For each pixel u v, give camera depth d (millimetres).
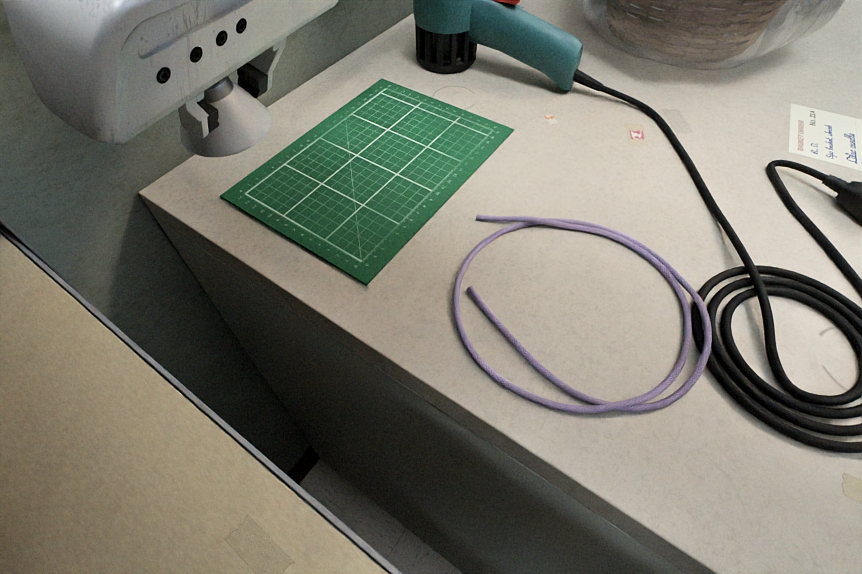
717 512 264
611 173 442
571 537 357
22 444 244
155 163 441
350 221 404
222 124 298
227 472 234
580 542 352
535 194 425
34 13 170
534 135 479
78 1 166
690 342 326
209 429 248
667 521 262
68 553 213
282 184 435
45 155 362
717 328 337
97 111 192
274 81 514
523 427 296
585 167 447
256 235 400
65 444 244
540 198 422
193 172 452
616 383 313
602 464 281
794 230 394
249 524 220
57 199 384
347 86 540
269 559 211
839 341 329
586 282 364
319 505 228
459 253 384
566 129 484
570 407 298
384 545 1031
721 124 487
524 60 517
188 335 583
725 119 492
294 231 398
